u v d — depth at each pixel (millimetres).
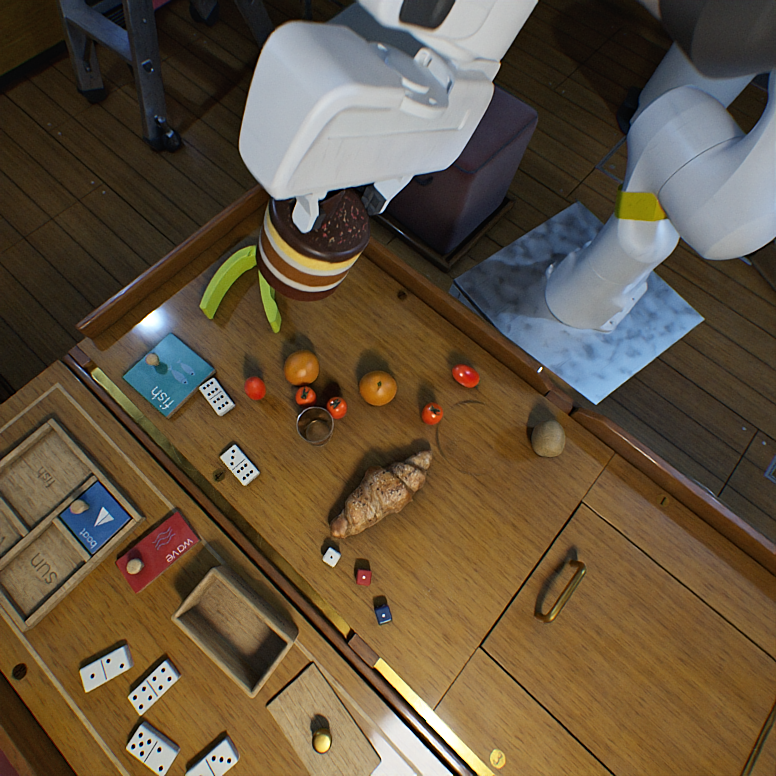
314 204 290
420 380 612
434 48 222
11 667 484
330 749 462
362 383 566
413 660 496
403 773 461
